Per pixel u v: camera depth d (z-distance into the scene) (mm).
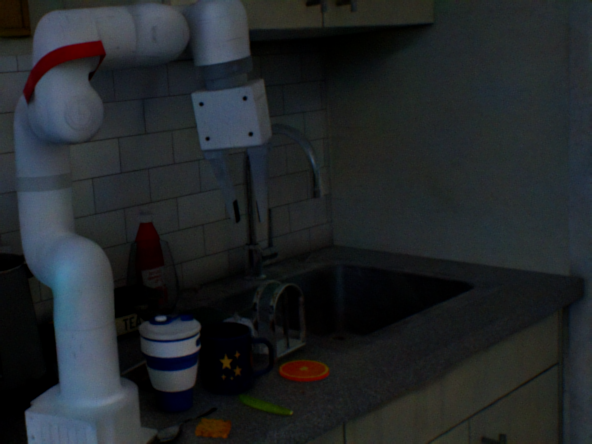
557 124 1610
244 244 1877
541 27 1605
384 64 1904
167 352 1092
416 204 1894
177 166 1730
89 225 1594
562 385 1665
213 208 1806
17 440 1077
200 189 1777
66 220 1086
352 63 1976
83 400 986
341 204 2069
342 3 1536
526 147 1666
